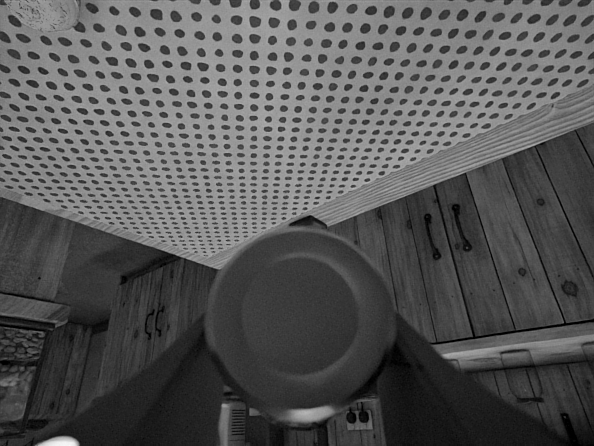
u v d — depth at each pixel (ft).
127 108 1.665
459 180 4.784
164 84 1.559
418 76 1.575
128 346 8.219
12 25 1.322
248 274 0.224
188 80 1.545
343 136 1.879
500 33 1.420
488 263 4.231
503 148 2.022
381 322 0.211
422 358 0.207
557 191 4.058
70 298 11.102
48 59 1.441
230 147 1.918
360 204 2.471
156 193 2.259
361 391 0.200
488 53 1.494
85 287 10.352
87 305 11.757
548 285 3.814
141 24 1.331
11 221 2.387
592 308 3.547
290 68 1.513
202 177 2.135
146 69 1.493
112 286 10.376
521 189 4.290
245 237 2.822
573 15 1.374
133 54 1.433
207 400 0.237
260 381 0.200
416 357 0.208
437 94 1.666
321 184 2.244
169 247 2.927
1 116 1.684
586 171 3.959
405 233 4.994
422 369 0.198
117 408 0.169
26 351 2.266
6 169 2.009
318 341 0.210
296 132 1.840
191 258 3.130
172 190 2.237
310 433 7.026
